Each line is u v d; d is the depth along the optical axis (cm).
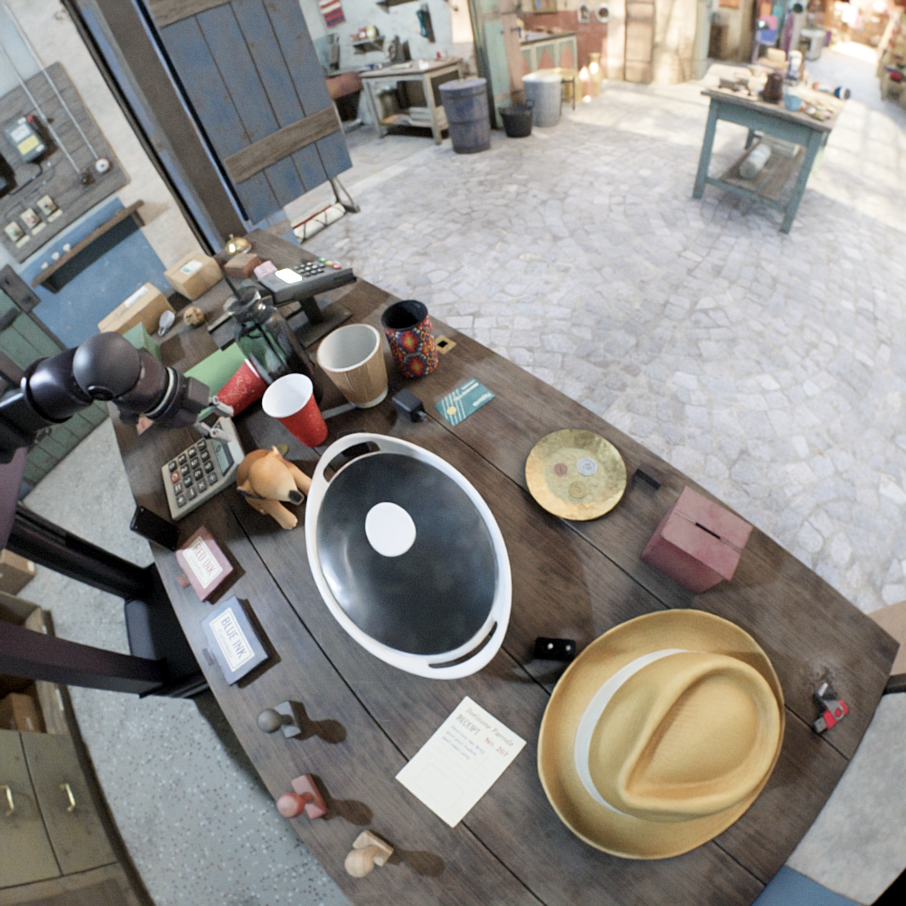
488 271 220.6
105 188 159.8
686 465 132.6
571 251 216.8
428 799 35.0
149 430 79.6
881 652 27.8
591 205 242.8
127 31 66.5
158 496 68.4
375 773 37.8
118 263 187.7
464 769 36.3
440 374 69.0
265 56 93.6
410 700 42.0
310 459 65.1
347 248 271.6
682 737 25.7
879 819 14.8
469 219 259.7
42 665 67.1
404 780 36.7
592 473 52.2
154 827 96.1
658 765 25.4
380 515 42.7
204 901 79.4
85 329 193.6
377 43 356.0
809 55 539.4
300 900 79.0
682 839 25.4
